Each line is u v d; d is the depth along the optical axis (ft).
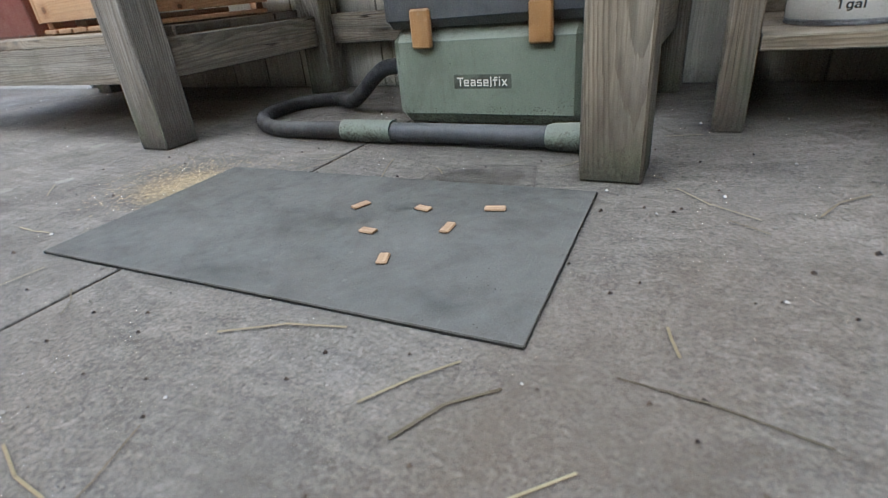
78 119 4.539
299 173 2.492
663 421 0.957
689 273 1.400
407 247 1.670
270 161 2.777
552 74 2.582
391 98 4.078
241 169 2.645
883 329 1.128
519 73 2.654
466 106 2.868
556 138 2.383
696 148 2.315
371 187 2.217
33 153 3.483
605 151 1.991
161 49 3.082
